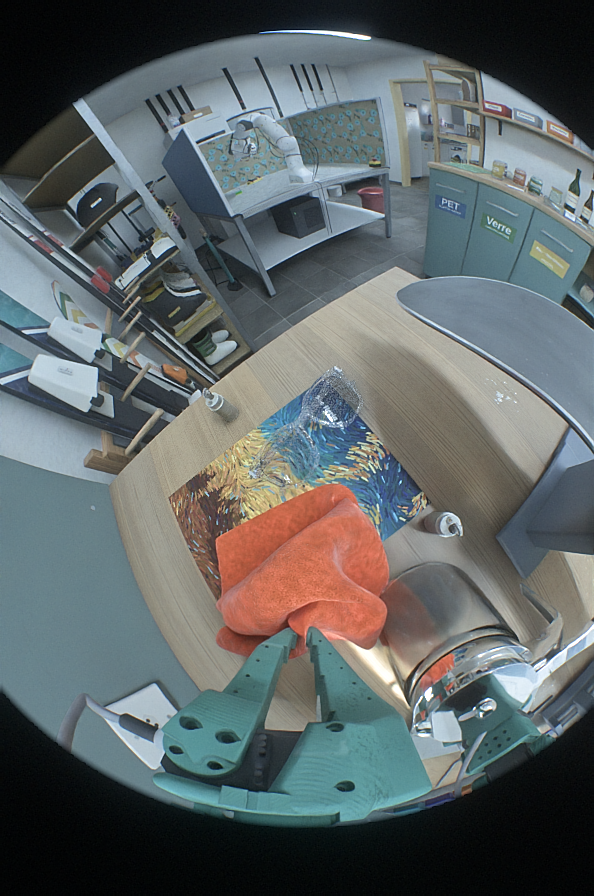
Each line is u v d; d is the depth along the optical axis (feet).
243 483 0.749
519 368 0.255
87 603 0.433
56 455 0.762
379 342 0.804
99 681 0.223
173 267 4.078
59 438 0.828
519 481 0.522
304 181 3.105
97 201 1.245
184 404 1.845
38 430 0.694
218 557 0.660
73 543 0.548
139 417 1.198
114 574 0.639
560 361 0.223
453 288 0.426
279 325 4.906
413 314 0.430
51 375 0.592
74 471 0.840
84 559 0.552
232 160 3.837
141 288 3.852
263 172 4.672
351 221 4.852
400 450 0.663
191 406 0.929
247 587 0.337
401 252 4.969
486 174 1.411
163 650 0.544
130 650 0.430
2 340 0.503
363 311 0.873
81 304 1.532
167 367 1.911
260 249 5.221
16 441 0.528
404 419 0.690
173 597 0.664
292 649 0.270
